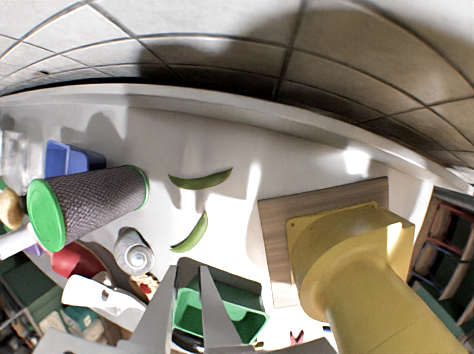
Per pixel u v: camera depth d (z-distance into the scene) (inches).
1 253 6.64
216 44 3.98
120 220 10.89
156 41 4.01
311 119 5.48
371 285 4.38
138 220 10.70
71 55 4.41
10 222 9.94
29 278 33.91
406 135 5.97
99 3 2.01
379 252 5.95
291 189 9.39
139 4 2.32
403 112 4.22
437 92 2.30
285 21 2.55
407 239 5.80
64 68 5.71
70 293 9.52
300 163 9.15
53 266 9.30
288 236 9.19
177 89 5.80
